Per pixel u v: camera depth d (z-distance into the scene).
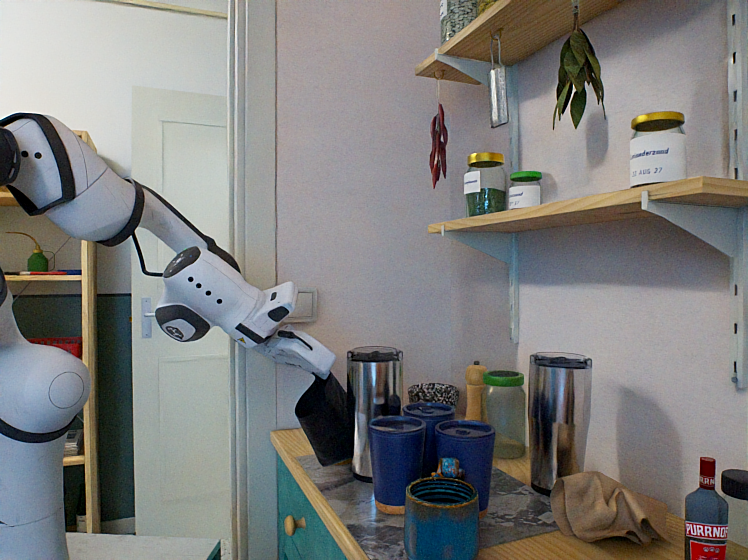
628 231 0.846
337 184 1.257
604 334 0.894
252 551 1.177
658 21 0.786
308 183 1.231
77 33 2.372
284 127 1.208
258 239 1.177
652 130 0.711
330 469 0.928
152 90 2.283
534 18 0.892
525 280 1.091
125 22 2.447
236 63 1.175
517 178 0.968
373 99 1.290
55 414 0.690
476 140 1.257
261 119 1.177
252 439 1.175
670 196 0.579
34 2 2.304
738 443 0.679
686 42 0.744
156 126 2.291
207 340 2.387
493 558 0.637
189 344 2.356
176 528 2.336
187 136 2.344
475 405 1.108
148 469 2.288
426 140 1.345
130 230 0.776
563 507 0.726
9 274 2.075
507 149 1.144
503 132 1.157
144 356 2.280
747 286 0.665
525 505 0.779
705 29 0.716
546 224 0.914
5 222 2.275
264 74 1.178
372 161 1.290
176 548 0.927
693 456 0.739
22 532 0.715
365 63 1.281
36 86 2.313
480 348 1.247
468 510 0.602
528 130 1.077
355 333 1.278
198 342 2.371
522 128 1.095
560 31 0.940
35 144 0.670
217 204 2.400
